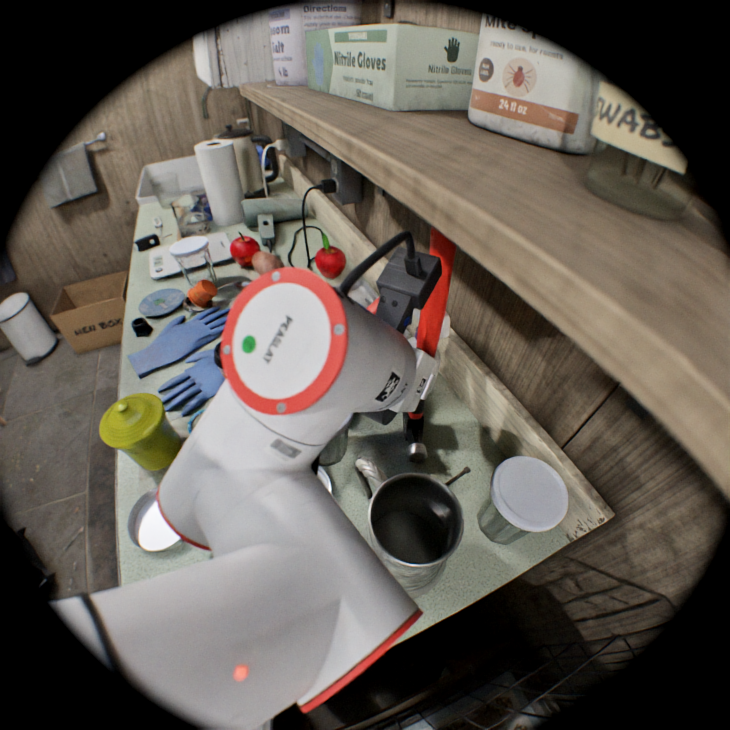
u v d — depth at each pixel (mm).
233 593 125
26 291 1710
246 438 189
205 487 192
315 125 246
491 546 424
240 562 144
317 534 172
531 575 570
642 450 316
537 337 409
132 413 425
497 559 413
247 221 956
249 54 513
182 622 105
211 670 99
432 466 499
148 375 607
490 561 412
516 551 419
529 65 175
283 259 881
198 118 1547
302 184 1072
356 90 302
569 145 192
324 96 336
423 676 946
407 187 162
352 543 178
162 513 209
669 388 78
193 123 1554
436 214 148
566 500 355
